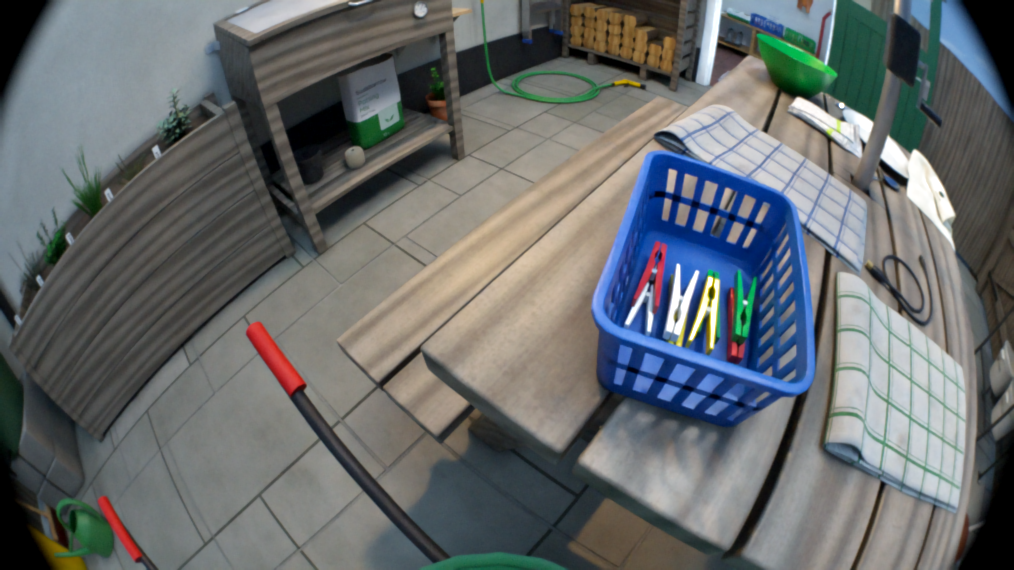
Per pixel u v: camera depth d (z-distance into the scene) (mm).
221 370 1095
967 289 1143
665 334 285
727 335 300
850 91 1623
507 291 342
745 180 306
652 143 503
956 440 152
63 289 585
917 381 228
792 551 173
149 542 613
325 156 1582
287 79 974
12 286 434
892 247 388
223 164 1024
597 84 2439
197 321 1171
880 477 184
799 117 633
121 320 859
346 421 1007
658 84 2503
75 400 670
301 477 887
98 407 792
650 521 234
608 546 774
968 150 879
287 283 1345
